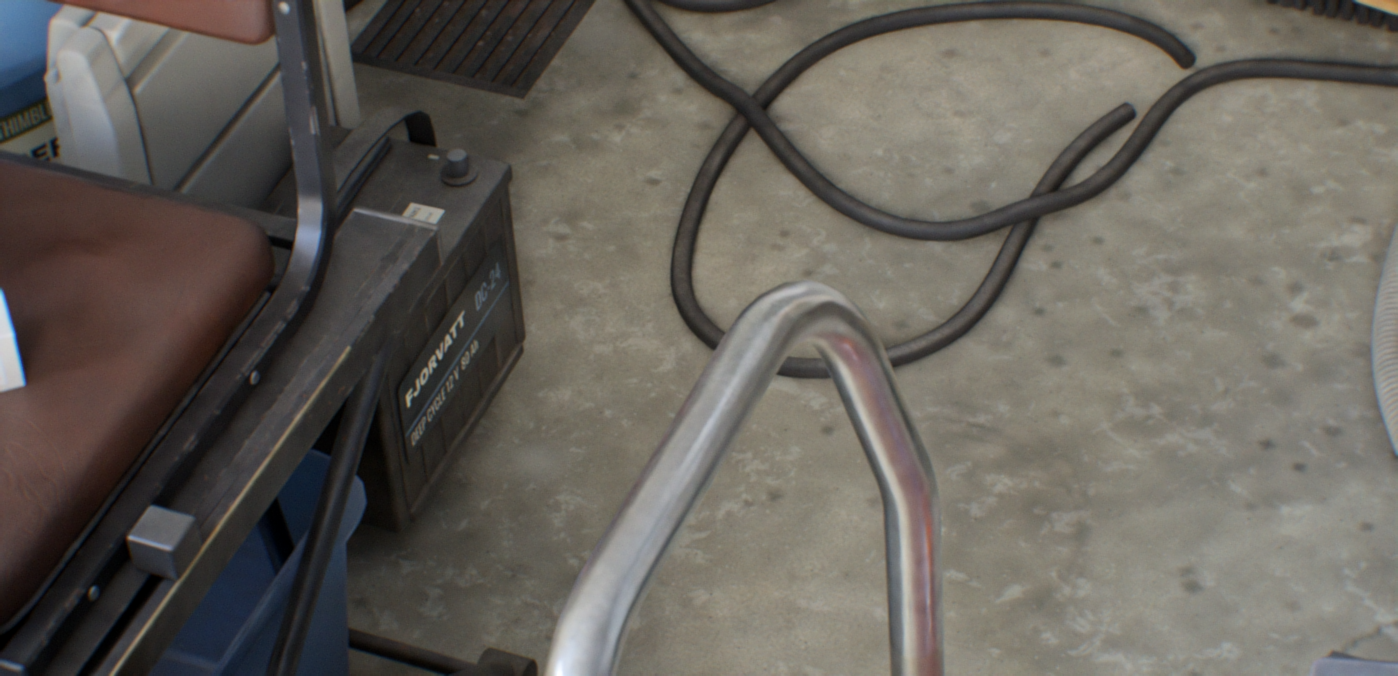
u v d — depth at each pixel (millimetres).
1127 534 2638
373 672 2562
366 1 3243
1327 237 2904
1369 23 3140
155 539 1994
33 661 1936
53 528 1976
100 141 2414
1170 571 2604
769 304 1285
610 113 3087
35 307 2114
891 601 1458
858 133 3047
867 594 2601
